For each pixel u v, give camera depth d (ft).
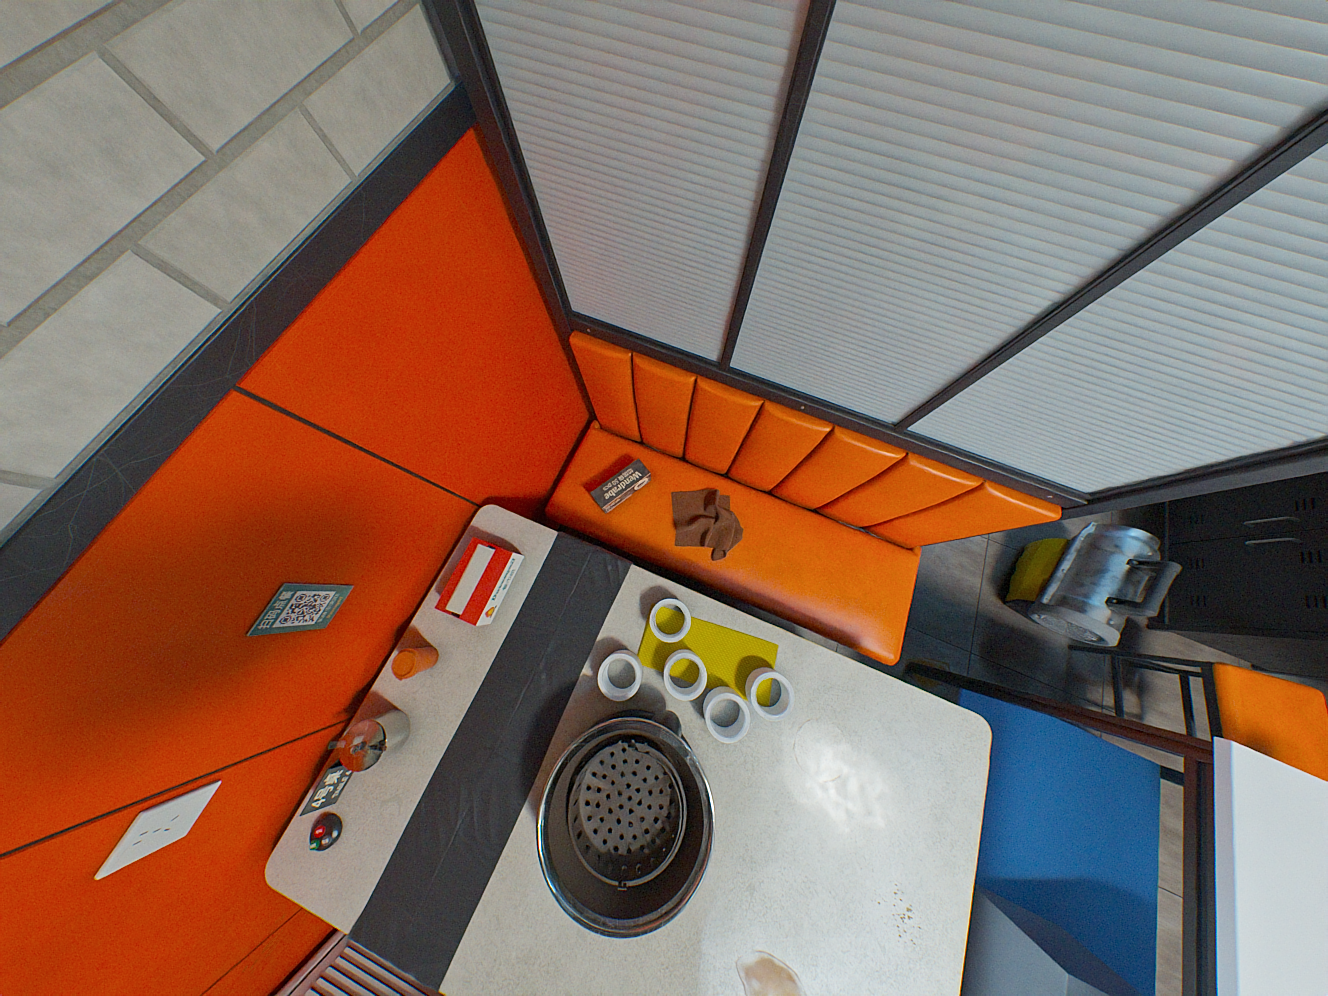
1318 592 3.749
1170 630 4.714
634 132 1.444
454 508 2.686
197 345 1.158
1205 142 0.940
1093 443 1.909
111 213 0.924
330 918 2.092
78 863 1.382
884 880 2.164
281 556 1.649
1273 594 4.021
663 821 2.138
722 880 2.158
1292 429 1.469
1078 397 1.709
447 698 2.437
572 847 2.038
